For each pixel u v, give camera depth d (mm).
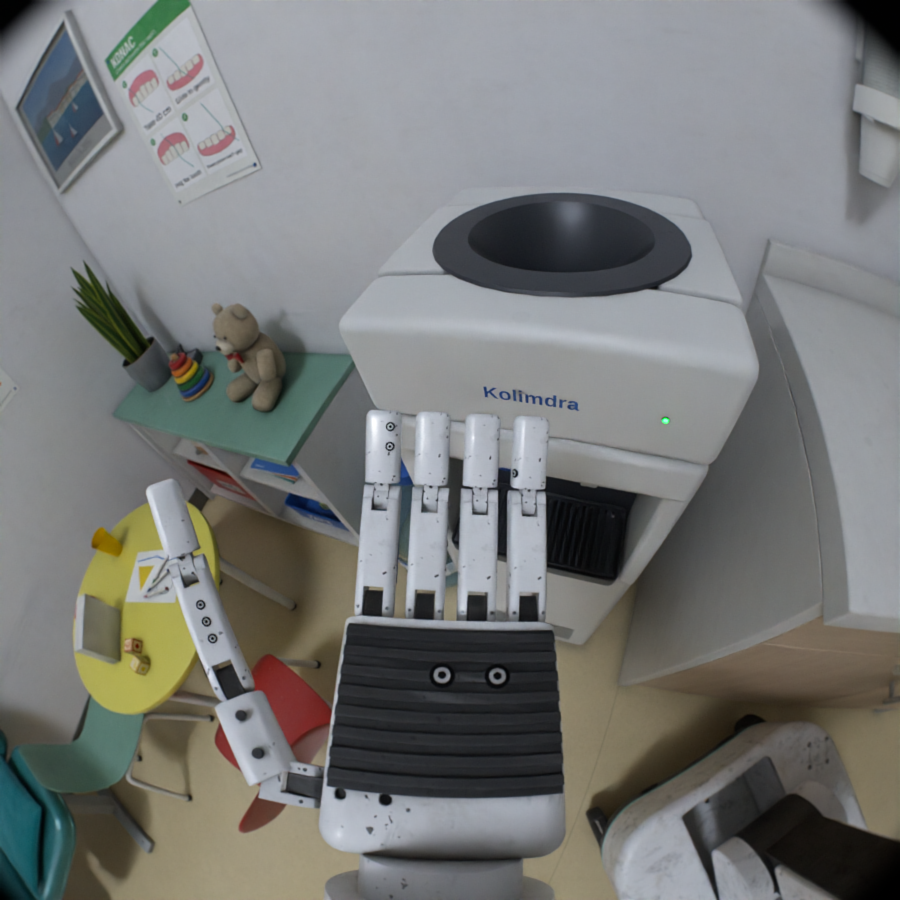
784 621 254
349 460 962
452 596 1146
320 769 102
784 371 337
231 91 409
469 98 373
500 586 711
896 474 200
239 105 433
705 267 248
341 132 459
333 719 110
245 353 795
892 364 260
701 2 163
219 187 592
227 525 1485
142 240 771
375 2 272
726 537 457
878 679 310
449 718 106
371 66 358
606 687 894
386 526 152
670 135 321
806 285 362
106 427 1091
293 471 1083
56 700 868
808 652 298
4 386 703
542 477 155
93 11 213
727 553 440
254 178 562
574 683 922
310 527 1326
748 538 383
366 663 119
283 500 1390
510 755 98
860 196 234
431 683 115
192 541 127
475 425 152
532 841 80
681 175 357
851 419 243
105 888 555
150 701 624
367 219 589
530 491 157
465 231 343
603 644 965
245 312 709
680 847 382
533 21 260
